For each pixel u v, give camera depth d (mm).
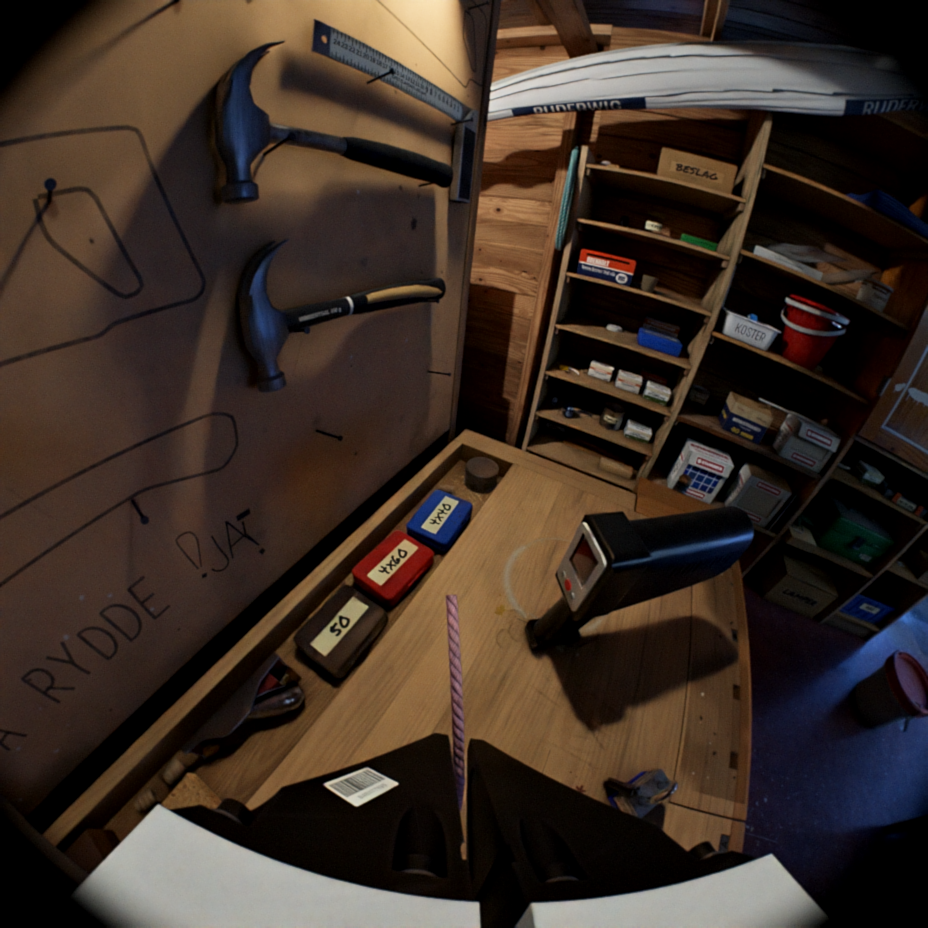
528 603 429
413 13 209
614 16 702
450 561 476
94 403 164
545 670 353
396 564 478
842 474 890
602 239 1209
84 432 162
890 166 451
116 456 189
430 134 339
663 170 802
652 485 666
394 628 383
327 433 386
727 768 237
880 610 933
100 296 144
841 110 349
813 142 589
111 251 138
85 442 164
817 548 1044
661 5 557
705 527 283
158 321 189
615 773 253
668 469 1428
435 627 390
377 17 186
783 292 934
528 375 1713
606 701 320
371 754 261
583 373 1369
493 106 817
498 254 1552
